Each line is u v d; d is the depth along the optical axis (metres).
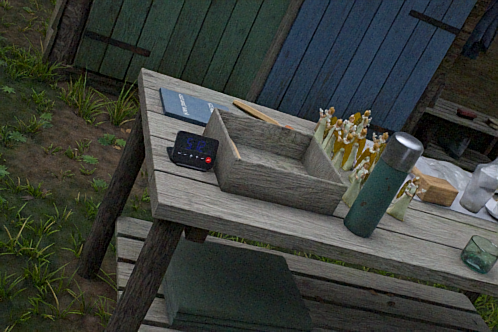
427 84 3.692
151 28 3.214
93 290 2.080
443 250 1.651
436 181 1.894
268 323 1.782
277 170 1.443
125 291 1.453
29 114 2.880
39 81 3.196
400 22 3.459
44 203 2.369
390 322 2.151
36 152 2.640
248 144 1.679
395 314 2.213
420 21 3.479
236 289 1.838
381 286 2.330
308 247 1.428
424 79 3.670
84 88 3.146
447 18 3.501
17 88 3.041
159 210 1.301
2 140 2.607
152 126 1.572
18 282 1.974
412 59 3.589
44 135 2.779
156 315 1.716
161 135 1.550
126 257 1.873
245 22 3.291
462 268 1.605
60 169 2.605
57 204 2.396
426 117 4.679
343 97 3.628
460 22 3.529
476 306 3.055
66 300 1.993
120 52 3.243
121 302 1.462
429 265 1.544
